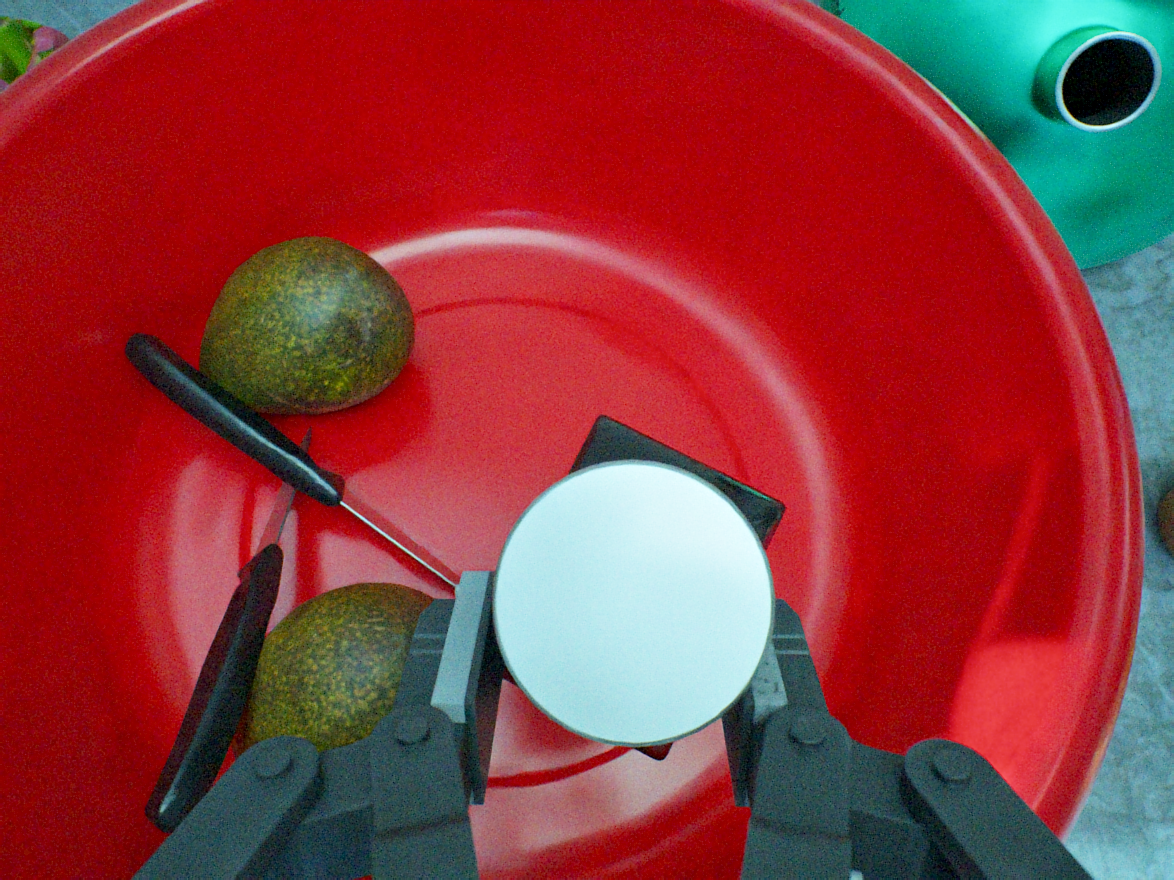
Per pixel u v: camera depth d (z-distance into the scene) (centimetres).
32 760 25.9
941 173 30.8
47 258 31.5
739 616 12.3
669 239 42.9
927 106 30.6
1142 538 24.9
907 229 33.0
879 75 31.3
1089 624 23.5
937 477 33.2
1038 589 25.8
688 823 33.5
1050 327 27.7
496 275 43.4
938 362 33.1
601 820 33.7
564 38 36.1
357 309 34.1
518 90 38.3
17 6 49.5
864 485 38.2
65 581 32.4
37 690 28.3
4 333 30.3
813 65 32.7
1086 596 23.9
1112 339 43.7
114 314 35.0
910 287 33.8
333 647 28.0
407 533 37.7
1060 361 27.2
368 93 37.2
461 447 39.5
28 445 31.6
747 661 12.3
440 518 38.1
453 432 39.7
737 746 14.0
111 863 24.9
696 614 12.4
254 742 28.9
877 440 37.4
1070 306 27.5
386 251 43.2
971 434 31.3
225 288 35.6
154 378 35.1
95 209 32.6
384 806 11.6
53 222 31.2
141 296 36.0
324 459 38.9
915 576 33.3
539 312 42.5
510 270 43.6
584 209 43.4
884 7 37.8
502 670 17.1
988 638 27.1
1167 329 44.1
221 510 38.0
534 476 39.0
